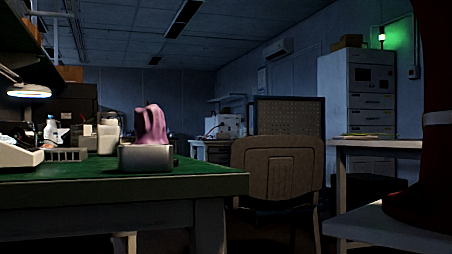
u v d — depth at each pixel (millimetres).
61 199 412
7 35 1416
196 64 11306
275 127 3218
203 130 12458
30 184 403
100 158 791
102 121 873
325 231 311
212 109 12548
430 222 279
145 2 6045
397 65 4805
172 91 12130
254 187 1750
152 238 2915
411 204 331
